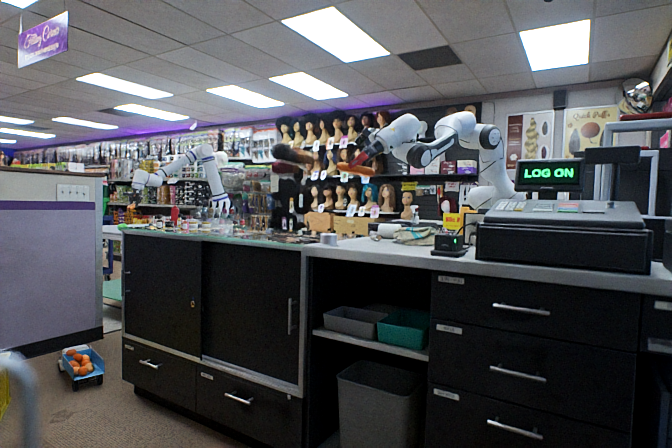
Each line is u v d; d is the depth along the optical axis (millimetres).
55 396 2115
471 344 1150
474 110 5631
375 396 1389
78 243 2829
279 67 4791
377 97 6029
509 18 3388
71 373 2172
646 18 3316
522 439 1084
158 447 1706
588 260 995
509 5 3175
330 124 6857
